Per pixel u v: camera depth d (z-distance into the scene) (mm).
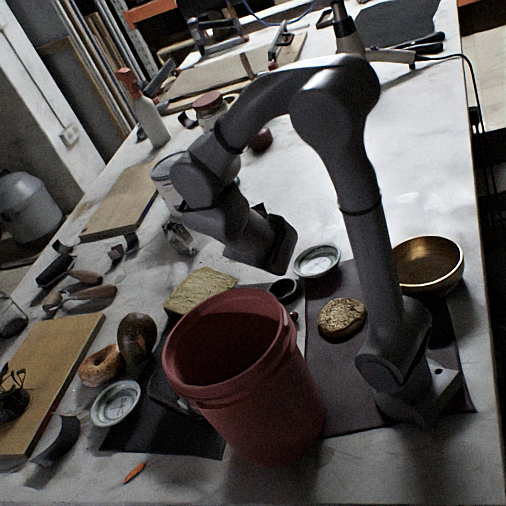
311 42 2159
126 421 1011
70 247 1603
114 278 1396
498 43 3518
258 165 1563
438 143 1315
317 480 790
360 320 975
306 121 553
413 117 1447
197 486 855
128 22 4076
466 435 759
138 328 1080
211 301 842
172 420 973
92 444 1001
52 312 1375
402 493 732
